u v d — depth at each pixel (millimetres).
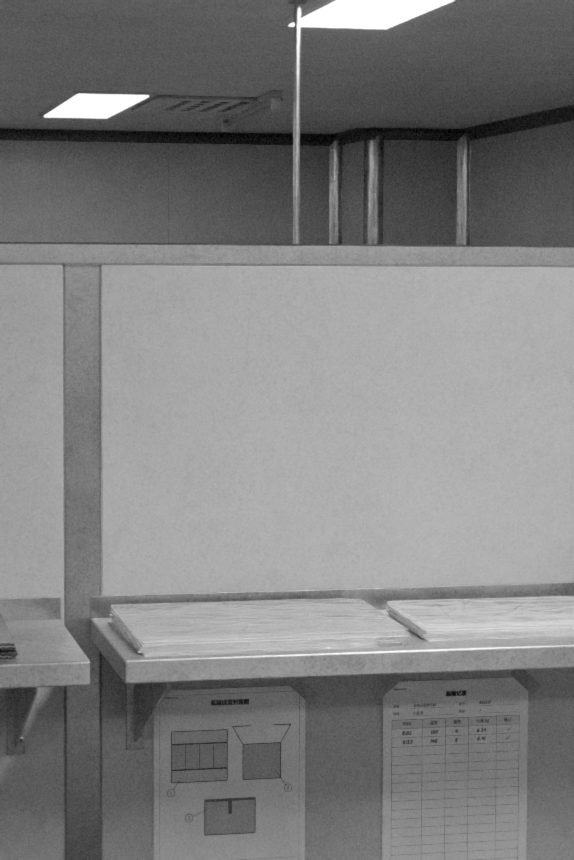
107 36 5907
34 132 9772
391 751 3005
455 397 2991
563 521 3037
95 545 2896
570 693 3058
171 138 9919
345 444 2962
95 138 9847
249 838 2970
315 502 2958
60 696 2902
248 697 2955
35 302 2857
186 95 7864
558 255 3007
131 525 2906
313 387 2946
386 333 2963
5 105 8372
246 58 6498
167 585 2922
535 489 3025
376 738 3001
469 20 5499
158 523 2914
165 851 2946
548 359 3016
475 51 6265
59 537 2886
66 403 2874
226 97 7897
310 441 2951
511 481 3017
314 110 8564
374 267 2953
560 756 3061
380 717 3000
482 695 3028
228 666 2618
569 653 2711
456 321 2983
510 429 3011
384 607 2986
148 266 2887
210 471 2924
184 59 6536
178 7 5254
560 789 3065
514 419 3011
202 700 2942
